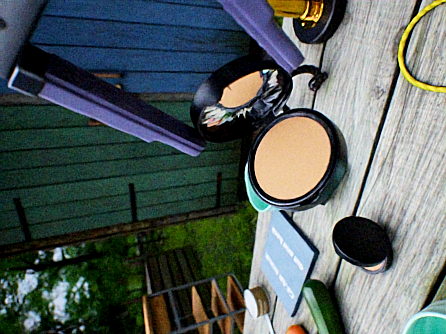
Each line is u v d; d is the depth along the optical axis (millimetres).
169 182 2107
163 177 2070
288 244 593
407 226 354
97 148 1797
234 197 2420
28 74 118
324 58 456
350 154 427
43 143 1663
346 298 470
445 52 293
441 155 308
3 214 1739
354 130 415
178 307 3784
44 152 1684
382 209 386
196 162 2127
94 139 1768
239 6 118
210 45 1811
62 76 126
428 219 329
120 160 1889
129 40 1619
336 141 165
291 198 176
